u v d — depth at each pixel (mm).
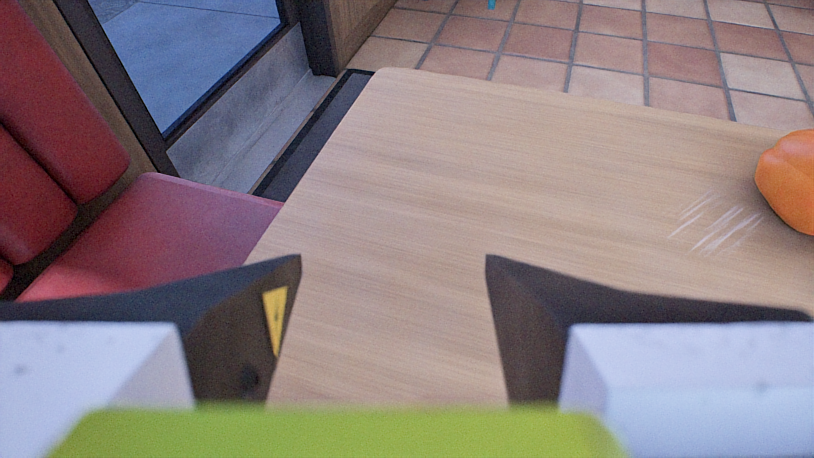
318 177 412
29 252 688
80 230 881
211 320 63
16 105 633
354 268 345
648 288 328
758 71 1871
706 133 441
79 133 721
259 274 87
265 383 87
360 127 458
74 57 824
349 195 396
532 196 390
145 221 772
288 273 103
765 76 1845
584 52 1989
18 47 618
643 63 1927
